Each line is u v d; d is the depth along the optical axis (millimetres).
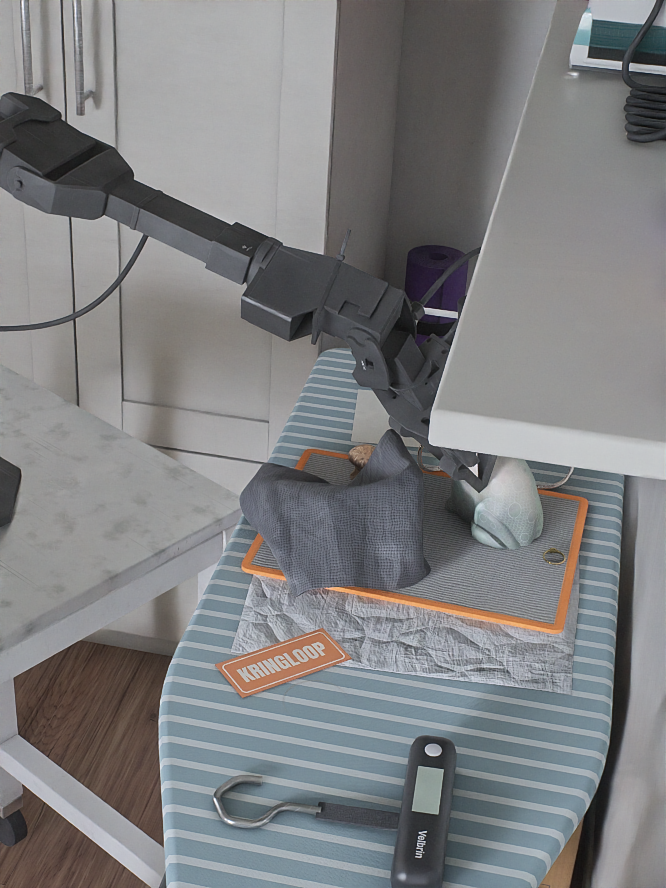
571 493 1362
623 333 745
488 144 2478
